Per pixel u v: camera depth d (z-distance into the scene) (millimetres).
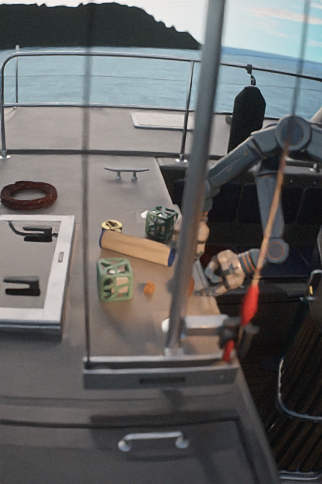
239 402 773
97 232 1395
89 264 1206
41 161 2064
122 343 912
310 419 1102
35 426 680
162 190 1806
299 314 1887
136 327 967
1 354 833
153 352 893
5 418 679
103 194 1710
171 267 1229
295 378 1102
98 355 869
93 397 759
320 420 1093
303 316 1879
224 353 697
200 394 788
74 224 1363
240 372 854
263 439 686
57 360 841
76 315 987
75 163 2066
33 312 918
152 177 1954
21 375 786
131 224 1472
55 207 1554
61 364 831
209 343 934
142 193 1754
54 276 1061
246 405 769
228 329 692
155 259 1215
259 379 1999
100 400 755
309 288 1045
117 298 1050
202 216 1099
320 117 2777
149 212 1370
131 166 2084
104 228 1374
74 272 1159
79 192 1710
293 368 1140
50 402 734
